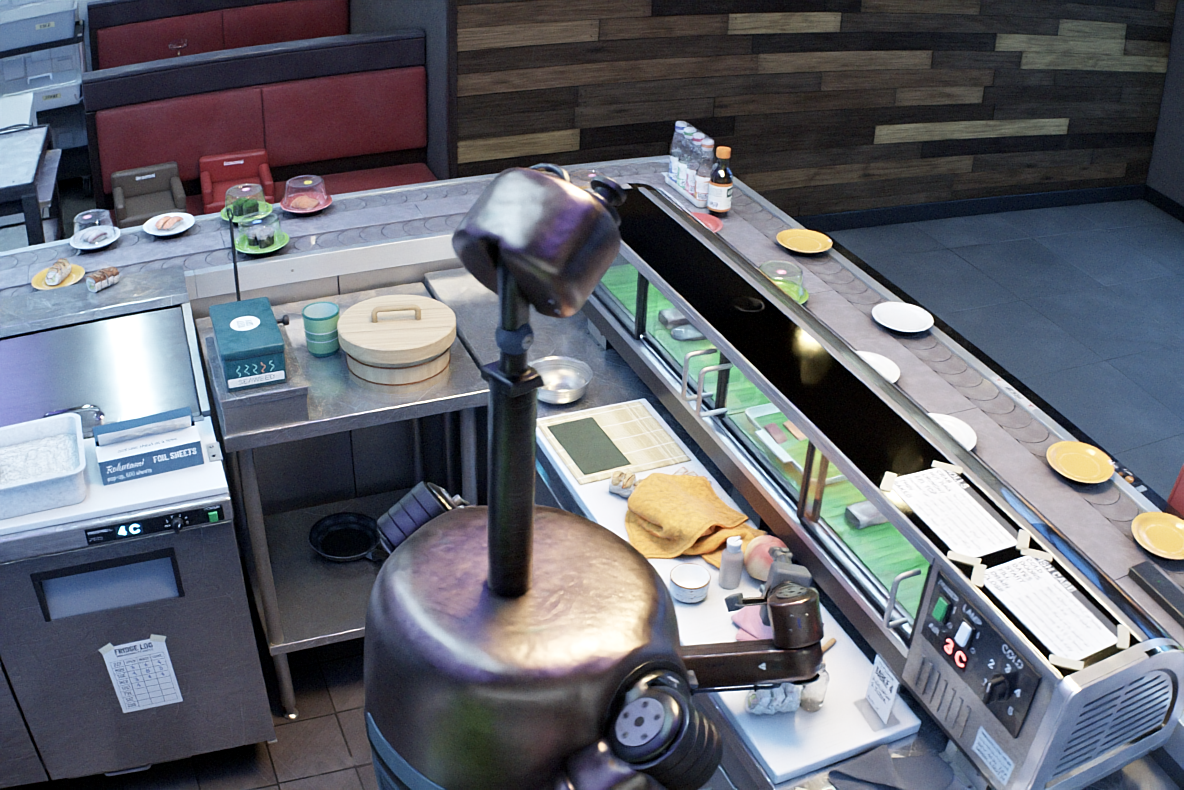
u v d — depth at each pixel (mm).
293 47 4767
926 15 5486
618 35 4948
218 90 4736
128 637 2438
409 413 2649
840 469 1888
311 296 3072
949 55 5667
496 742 1282
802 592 1703
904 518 1740
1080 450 2319
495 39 4748
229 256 2994
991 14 5635
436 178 5140
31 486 2190
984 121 5980
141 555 2347
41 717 2449
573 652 1295
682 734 1239
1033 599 1581
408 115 5108
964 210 6223
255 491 2624
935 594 1684
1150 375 4827
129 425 2417
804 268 3037
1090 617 1547
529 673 1271
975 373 2617
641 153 5303
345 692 3124
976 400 2514
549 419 2505
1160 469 4192
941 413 2454
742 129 5434
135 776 2789
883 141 5791
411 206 3290
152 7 5944
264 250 2983
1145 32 6116
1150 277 5743
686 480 2268
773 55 5294
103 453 2323
